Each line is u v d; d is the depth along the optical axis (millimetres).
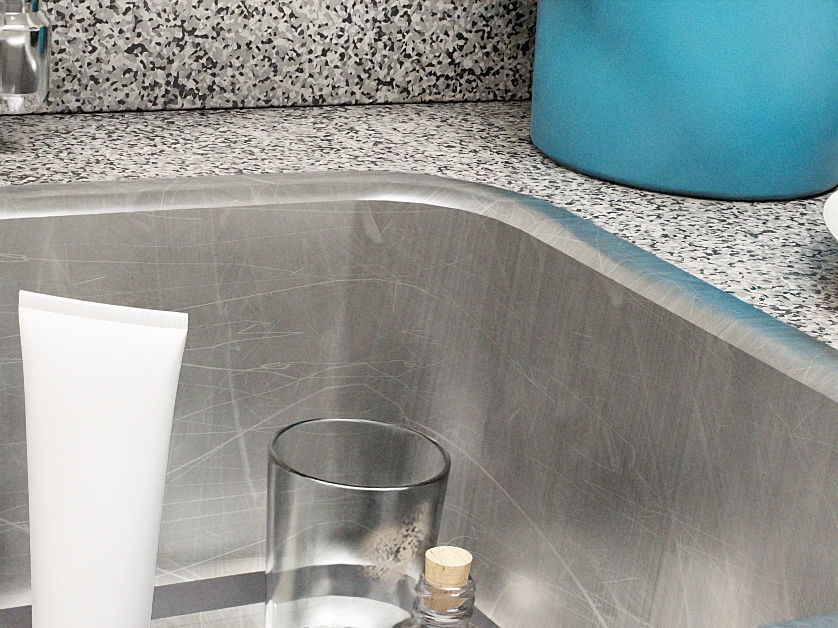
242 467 848
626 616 769
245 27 937
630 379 765
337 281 847
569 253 797
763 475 702
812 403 681
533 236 817
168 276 809
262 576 859
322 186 837
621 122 876
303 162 872
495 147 929
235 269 822
